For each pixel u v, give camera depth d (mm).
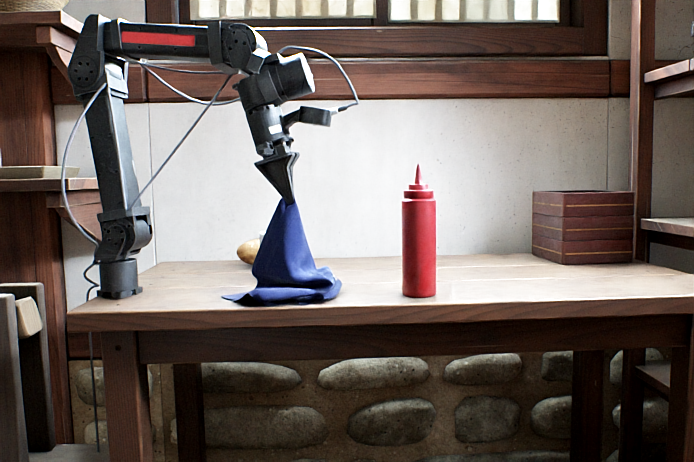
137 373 870
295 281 868
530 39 1356
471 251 1415
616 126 1400
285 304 854
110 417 872
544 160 1401
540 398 1445
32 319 952
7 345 893
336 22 1384
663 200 1423
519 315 853
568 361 1422
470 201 1403
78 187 1121
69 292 1383
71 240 1372
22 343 989
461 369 1408
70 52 1156
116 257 899
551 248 1211
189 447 1278
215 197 1376
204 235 1384
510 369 1414
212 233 1384
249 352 883
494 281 1003
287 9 1374
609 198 1158
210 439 1404
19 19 1048
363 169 1385
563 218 1155
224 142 1365
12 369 899
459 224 1407
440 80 1357
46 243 1341
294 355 886
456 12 1425
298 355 887
